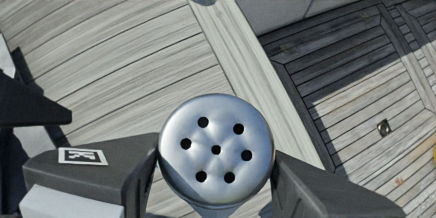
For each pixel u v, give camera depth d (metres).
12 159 0.256
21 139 0.261
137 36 0.315
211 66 0.310
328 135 1.130
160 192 0.281
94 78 0.304
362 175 1.097
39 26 0.319
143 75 0.306
